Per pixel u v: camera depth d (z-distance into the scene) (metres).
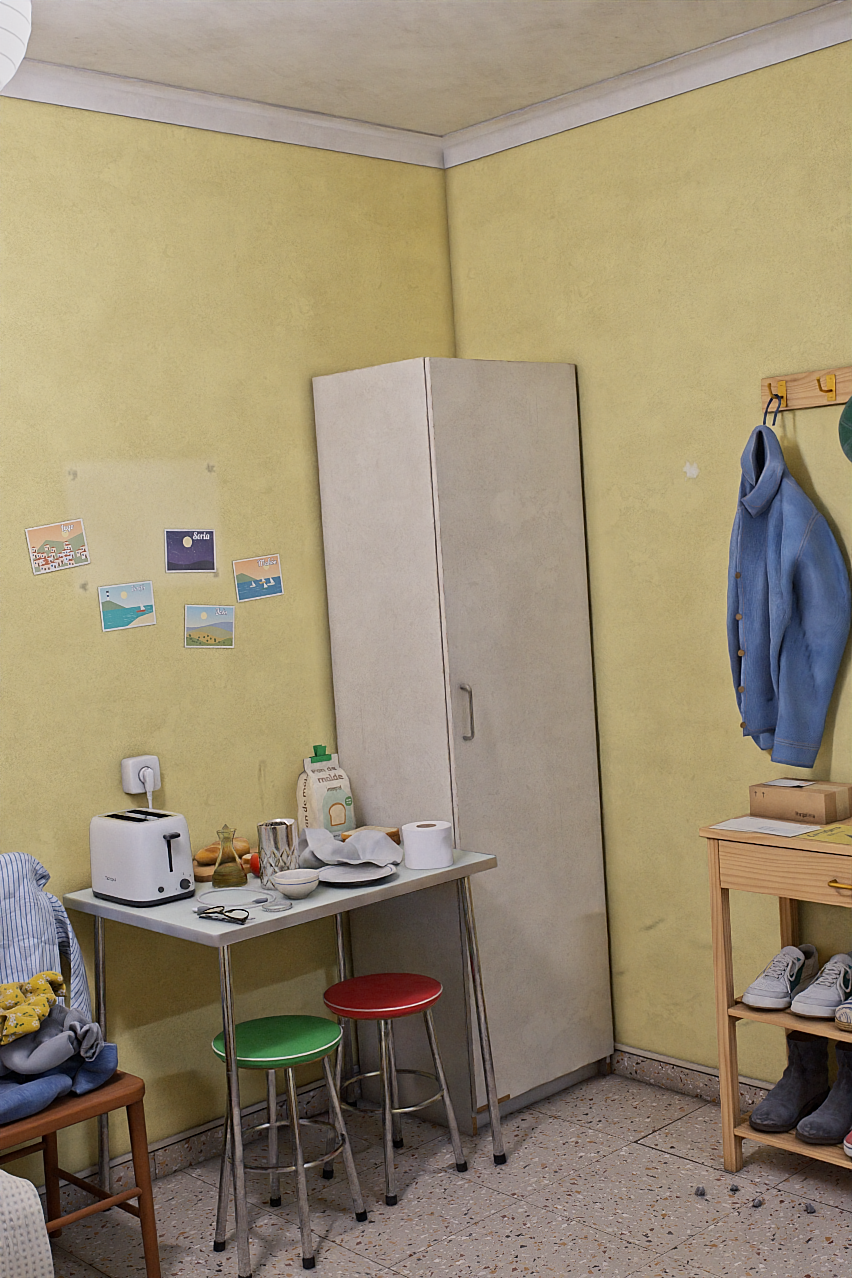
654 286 3.761
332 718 3.981
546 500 3.878
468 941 3.530
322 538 3.955
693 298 3.679
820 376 3.424
